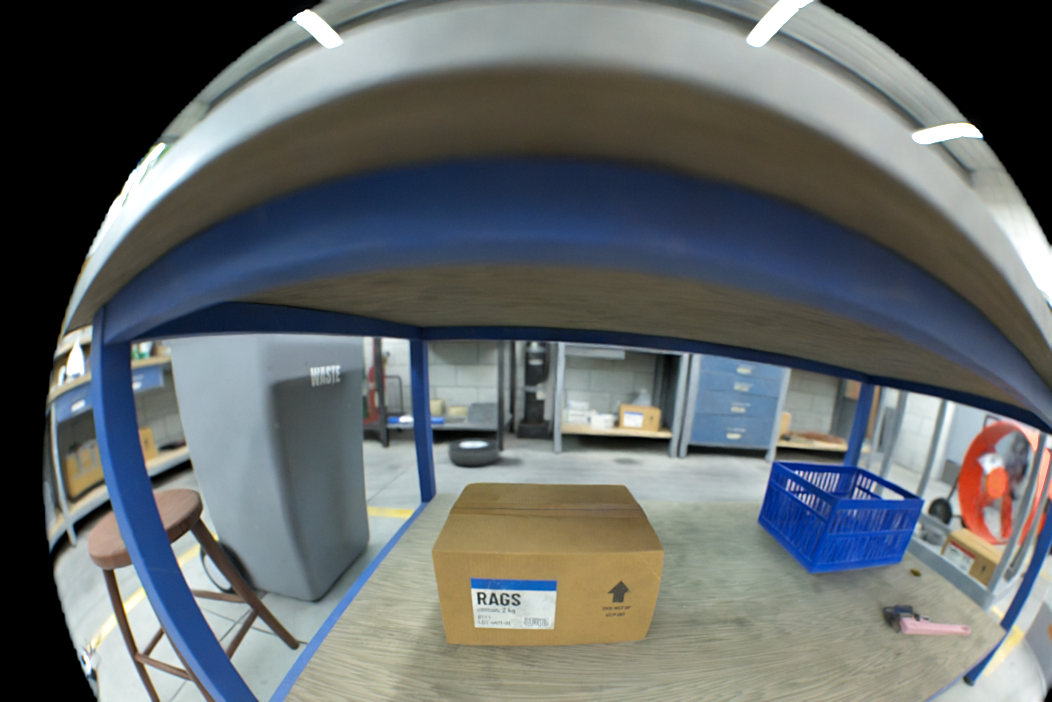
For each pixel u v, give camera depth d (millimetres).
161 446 1383
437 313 615
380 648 475
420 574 681
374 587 618
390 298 422
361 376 919
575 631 519
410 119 73
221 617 626
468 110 73
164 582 184
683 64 50
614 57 50
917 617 484
